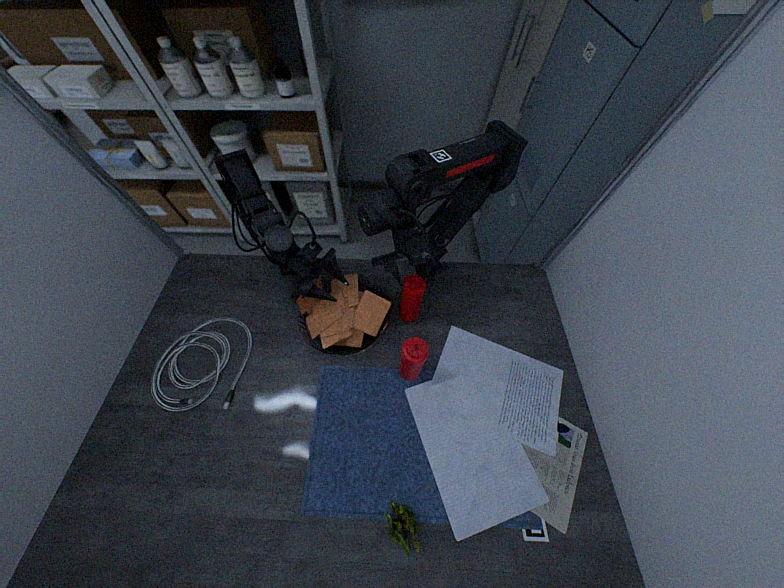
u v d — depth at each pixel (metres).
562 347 0.737
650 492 0.501
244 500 0.575
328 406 0.663
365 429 0.637
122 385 0.696
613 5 0.747
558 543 0.537
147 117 1.375
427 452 0.612
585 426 0.640
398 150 1.933
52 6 1.092
